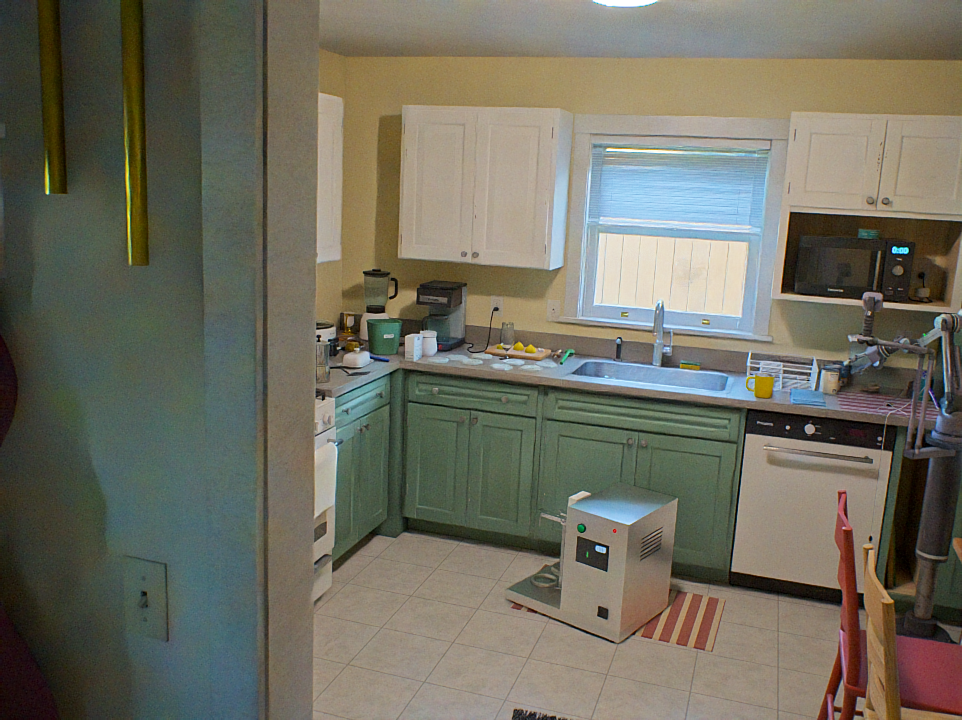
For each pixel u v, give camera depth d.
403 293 4.919
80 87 1.094
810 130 3.751
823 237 3.836
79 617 1.251
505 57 4.515
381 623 3.616
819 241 3.844
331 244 4.191
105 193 1.110
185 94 1.051
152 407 1.146
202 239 1.059
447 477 4.368
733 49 3.922
